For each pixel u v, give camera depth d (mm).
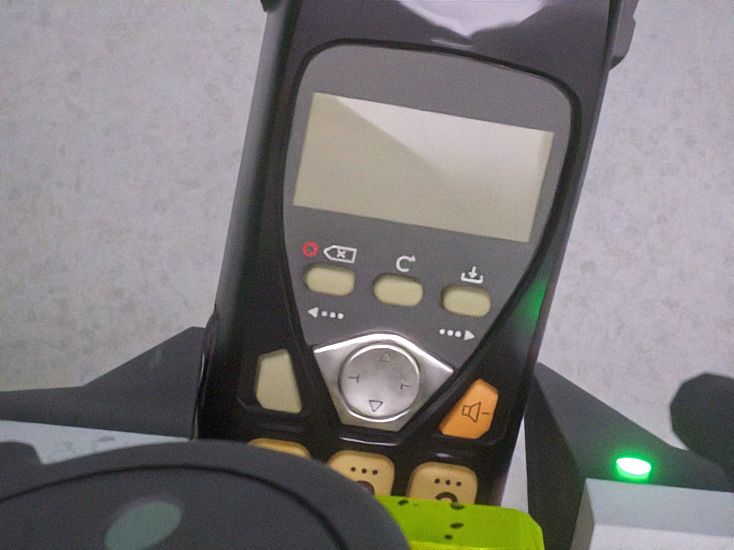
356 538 133
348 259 300
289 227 297
